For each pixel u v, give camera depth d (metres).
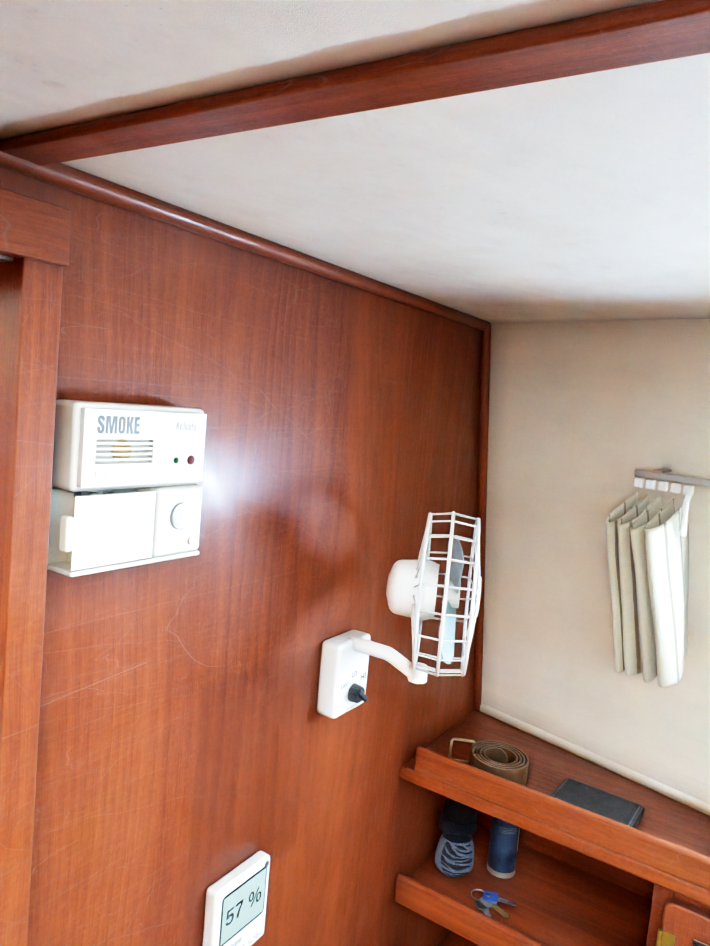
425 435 1.006
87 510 0.510
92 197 0.517
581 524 1.071
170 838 0.674
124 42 0.305
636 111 0.325
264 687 0.766
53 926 0.573
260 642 0.751
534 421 1.097
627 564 0.878
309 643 0.828
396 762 1.057
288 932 0.867
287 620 0.786
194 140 0.418
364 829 0.998
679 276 0.661
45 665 0.537
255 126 0.368
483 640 1.256
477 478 1.179
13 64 0.337
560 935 1.047
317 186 0.486
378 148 0.403
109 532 0.529
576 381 1.033
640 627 0.891
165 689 0.644
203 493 0.654
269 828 0.806
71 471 0.503
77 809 0.579
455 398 1.072
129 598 0.597
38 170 0.474
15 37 0.309
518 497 1.145
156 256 0.577
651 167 0.393
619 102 0.318
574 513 1.076
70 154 0.443
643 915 1.106
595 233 0.539
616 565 0.890
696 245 0.547
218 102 0.346
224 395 0.661
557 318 1.006
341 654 0.834
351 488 0.862
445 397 1.044
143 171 0.488
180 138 0.396
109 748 0.599
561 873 1.190
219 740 0.715
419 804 1.145
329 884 0.936
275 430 0.729
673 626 0.883
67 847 0.575
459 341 1.060
